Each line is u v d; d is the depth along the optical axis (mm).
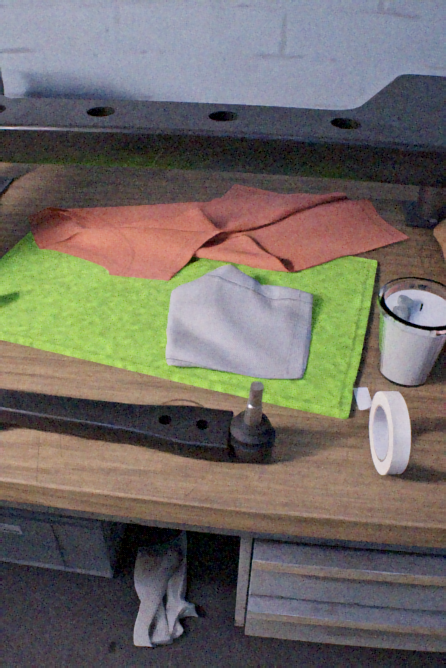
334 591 648
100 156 623
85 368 668
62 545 1174
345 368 662
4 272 803
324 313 736
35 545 1181
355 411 620
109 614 1170
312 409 616
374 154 585
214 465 568
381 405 545
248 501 537
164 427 565
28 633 1135
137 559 1238
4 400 581
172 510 546
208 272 802
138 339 699
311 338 701
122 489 546
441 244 846
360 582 629
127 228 835
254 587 662
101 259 823
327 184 1010
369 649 1114
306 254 831
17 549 1213
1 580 1220
